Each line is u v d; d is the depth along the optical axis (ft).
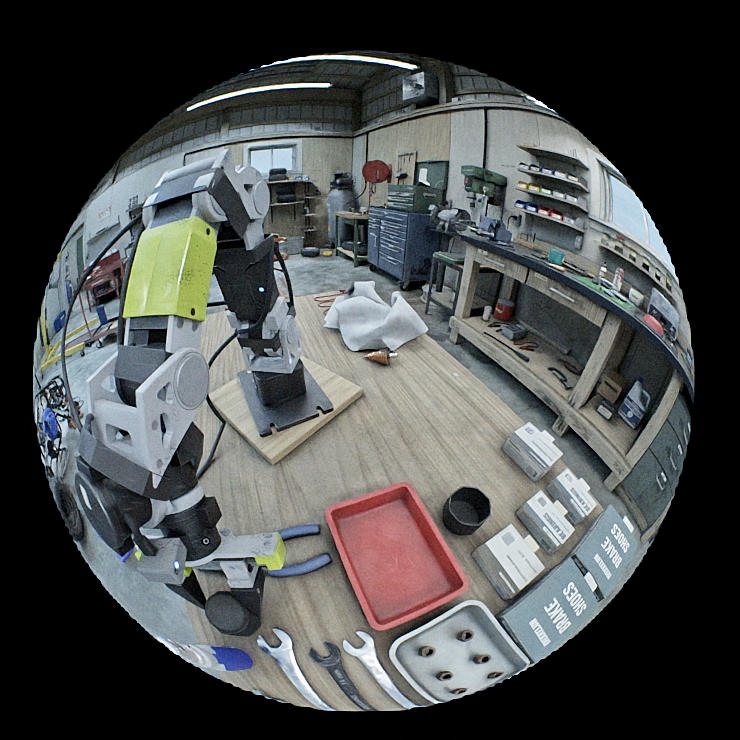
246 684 0.379
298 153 12.431
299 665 0.547
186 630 1.836
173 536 0.545
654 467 2.485
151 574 0.373
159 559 0.412
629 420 3.788
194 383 0.583
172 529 0.548
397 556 0.921
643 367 3.953
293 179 12.652
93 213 7.587
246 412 1.439
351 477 1.217
